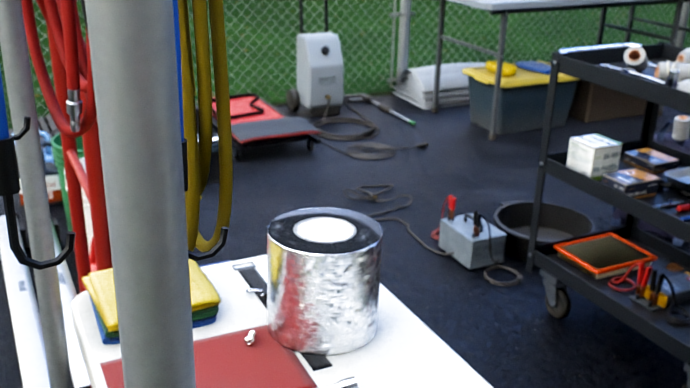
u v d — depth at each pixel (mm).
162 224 263
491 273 2747
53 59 1319
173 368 285
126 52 239
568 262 2466
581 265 2415
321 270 904
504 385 2134
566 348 2313
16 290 2319
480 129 4366
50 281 921
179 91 371
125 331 279
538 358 2260
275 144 4033
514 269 2757
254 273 1140
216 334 989
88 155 1098
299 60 4502
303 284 915
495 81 4073
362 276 928
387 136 4206
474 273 2744
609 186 2171
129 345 281
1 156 347
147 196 257
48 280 919
